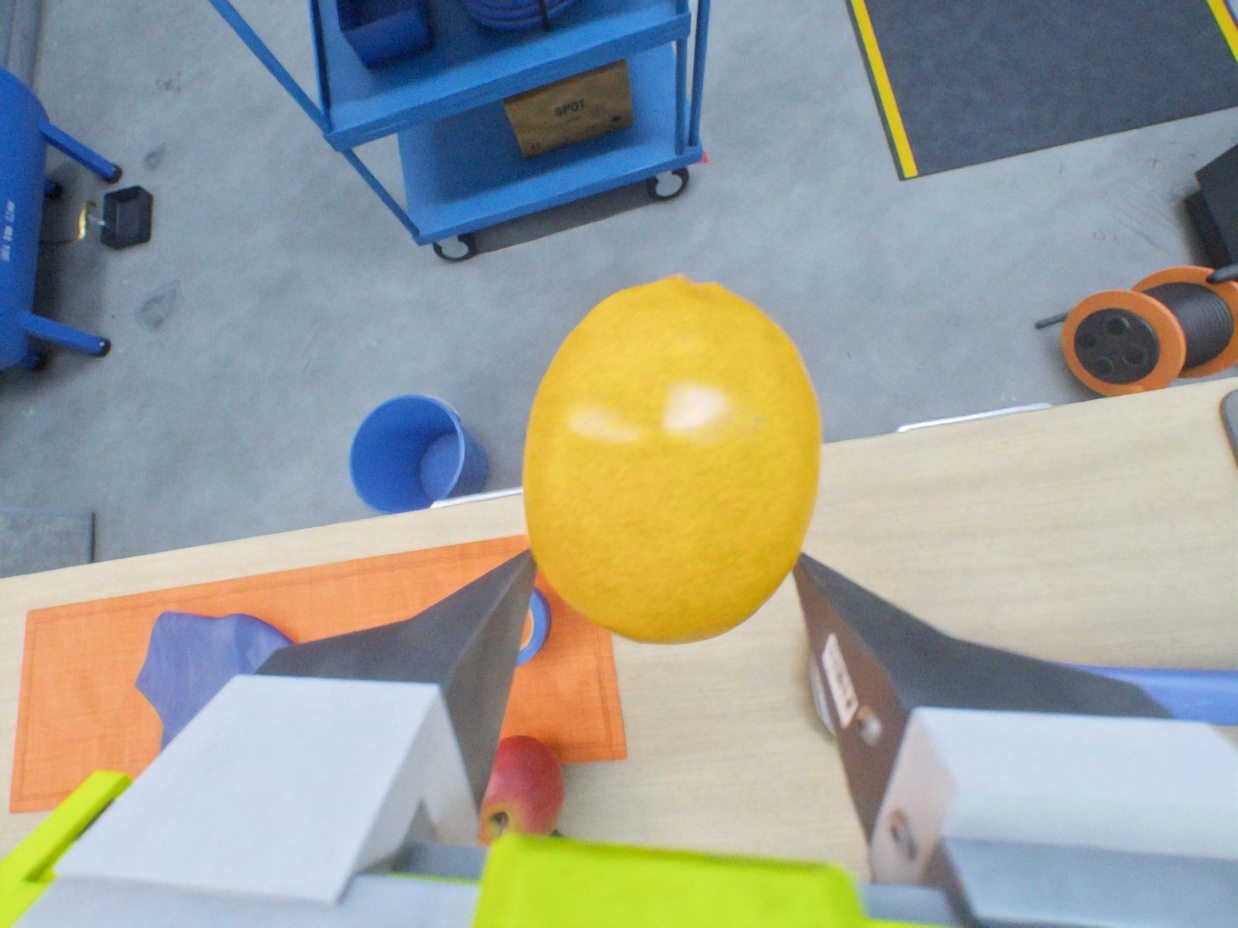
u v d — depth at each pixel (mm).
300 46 1690
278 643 365
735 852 308
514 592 116
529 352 1353
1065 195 1209
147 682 381
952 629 312
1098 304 996
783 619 328
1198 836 57
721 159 1369
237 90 1698
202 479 1440
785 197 1320
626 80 1096
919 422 433
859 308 1236
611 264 1363
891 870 76
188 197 1645
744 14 1442
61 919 53
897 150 1290
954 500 325
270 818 60
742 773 315
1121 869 58
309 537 391
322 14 1024
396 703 74
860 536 330
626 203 1390
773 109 1372
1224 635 290
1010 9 1313
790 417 91
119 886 56
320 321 1476
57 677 402
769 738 317
